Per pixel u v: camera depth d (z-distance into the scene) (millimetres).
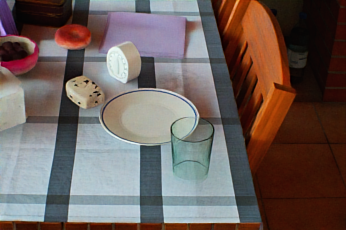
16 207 1150
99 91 1416
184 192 1202
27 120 1360
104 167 1250
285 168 2530
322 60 2906
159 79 1508
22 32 1663
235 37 1726
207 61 1581
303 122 2781
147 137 1318
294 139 2682
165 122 1364
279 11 3238
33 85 1468
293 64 2893
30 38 1518
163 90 1442
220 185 1222
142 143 1290
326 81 2842
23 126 1343
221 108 1424
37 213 1141
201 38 1672
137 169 1250
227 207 1175
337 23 2694
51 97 1431
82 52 1592
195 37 1675
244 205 1180
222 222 1143
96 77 1504
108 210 1156
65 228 1134
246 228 1153
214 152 1301
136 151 1293
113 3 1815
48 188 1195
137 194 1193
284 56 1388
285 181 2467
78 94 1402
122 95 1423
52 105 1407
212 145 1319
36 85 1468
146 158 1277
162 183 1220
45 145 1296
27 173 1226
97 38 1651
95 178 1223
